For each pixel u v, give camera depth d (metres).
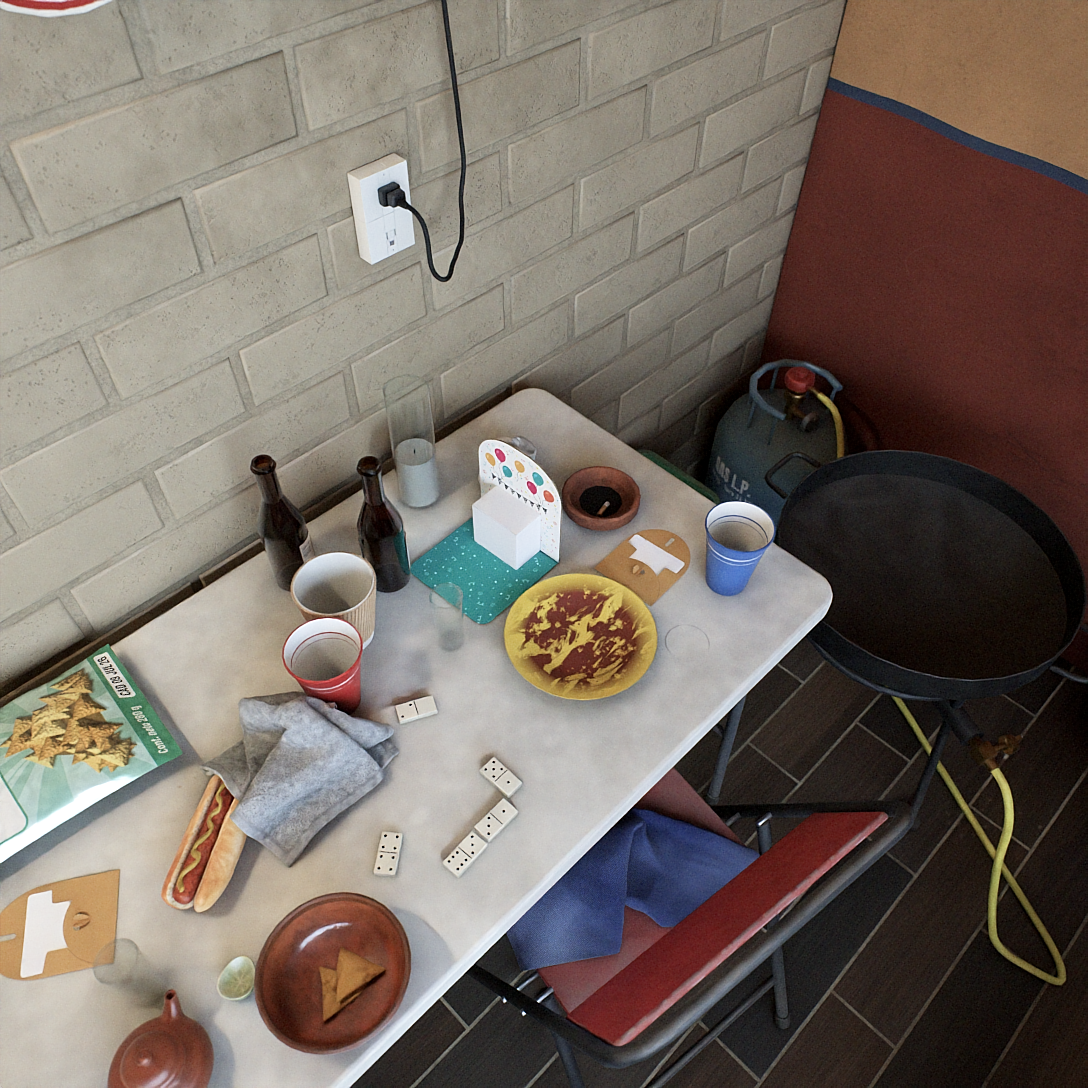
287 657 1.084
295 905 1.006
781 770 1.927
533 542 1.302
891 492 1.770
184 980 0.955
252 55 0.940
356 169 1.103
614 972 1.238
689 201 1.661
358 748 1.080
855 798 1.890
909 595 1.645
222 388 1.148
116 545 1.167
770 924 1.443
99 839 1.048
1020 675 1.429
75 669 1.146
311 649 1.131
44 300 0.925
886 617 1.613
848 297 2.002
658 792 1.403
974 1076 1.571
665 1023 0.886
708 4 1.395
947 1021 1.625
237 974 0.955
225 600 1.266
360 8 0.996
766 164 1.781
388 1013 0.883
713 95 1.535
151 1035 0.860
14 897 1.005
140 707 1.123
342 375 1.285
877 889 1.772
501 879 1.030
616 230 1.552
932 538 1.724
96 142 0.875
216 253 1.035
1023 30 1.490
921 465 1.753
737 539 1.288
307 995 0.939
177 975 0.958
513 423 1.506
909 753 1.958
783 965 1.514
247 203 1.027
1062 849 1.831
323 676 1.169
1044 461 1.882
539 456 1.459
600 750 1.134
